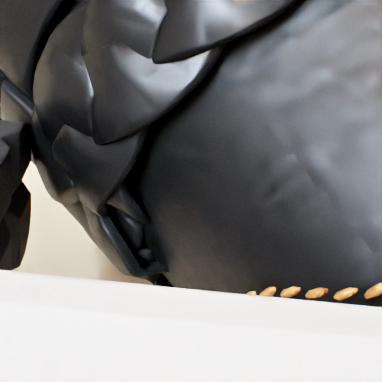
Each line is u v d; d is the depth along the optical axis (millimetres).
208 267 100
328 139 89
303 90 91
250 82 93
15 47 105
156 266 112
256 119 92
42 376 53
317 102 90
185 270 105
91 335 57
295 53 91
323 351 57
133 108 94
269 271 93
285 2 89
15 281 63
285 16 92
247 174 93
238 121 93
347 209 87
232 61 94
